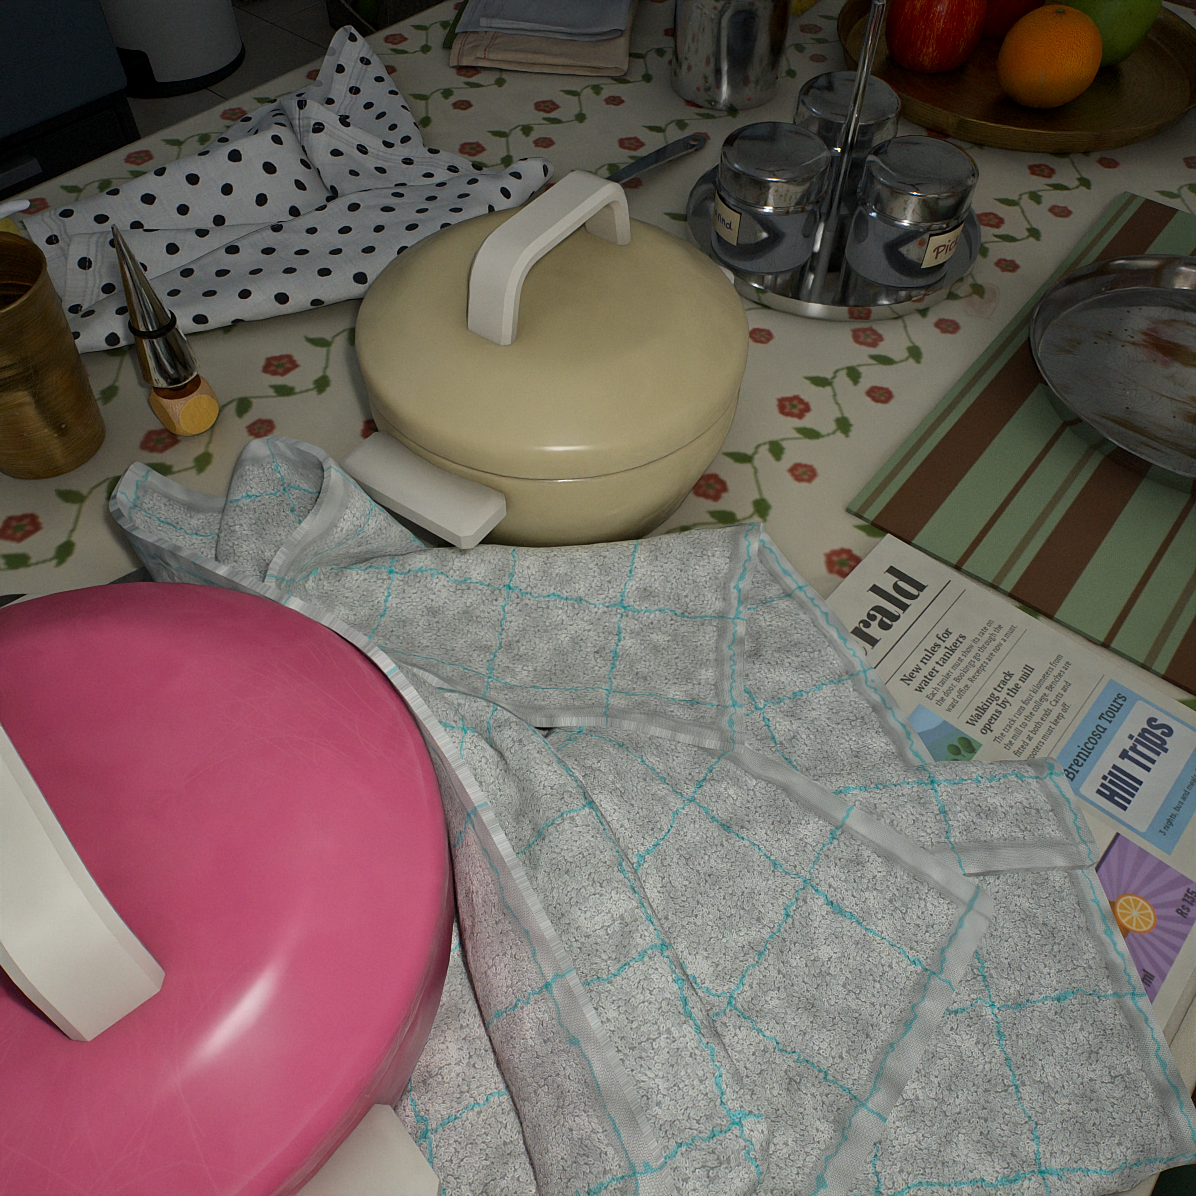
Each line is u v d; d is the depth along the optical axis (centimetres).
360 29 231.2
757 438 52.9
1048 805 38.8
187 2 216.2
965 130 70.6
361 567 44.0
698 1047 29.3
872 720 41.4
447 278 43.3
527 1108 28.9
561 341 40.9
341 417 53.2
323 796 27.1
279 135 63.7
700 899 35.0
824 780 38.8
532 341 40.9
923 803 38.3
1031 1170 30.8
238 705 28.6
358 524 40.9
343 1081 24.2
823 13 83.6
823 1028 33.3
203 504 46.4
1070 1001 34.4
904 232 57.7
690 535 46.0
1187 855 38.5
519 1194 29.3
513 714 36.4
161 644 29.8
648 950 30.6
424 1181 25.1
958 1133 31.6
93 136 192.8
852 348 57.6
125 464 50.7
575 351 40.6
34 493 49.4
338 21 241.1
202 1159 22.7
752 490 50.6
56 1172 21.9
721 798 37.7
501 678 41.8
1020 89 72.1
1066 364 56.3
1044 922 36.0
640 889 31.9
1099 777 40.5
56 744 27.5
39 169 184.8
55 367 46.4
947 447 52.4
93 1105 22.4
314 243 59.5
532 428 39.7
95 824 26.1
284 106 65.0
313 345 56.7
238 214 62.4
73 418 48.6
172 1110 22.7
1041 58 70.2
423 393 40.7
